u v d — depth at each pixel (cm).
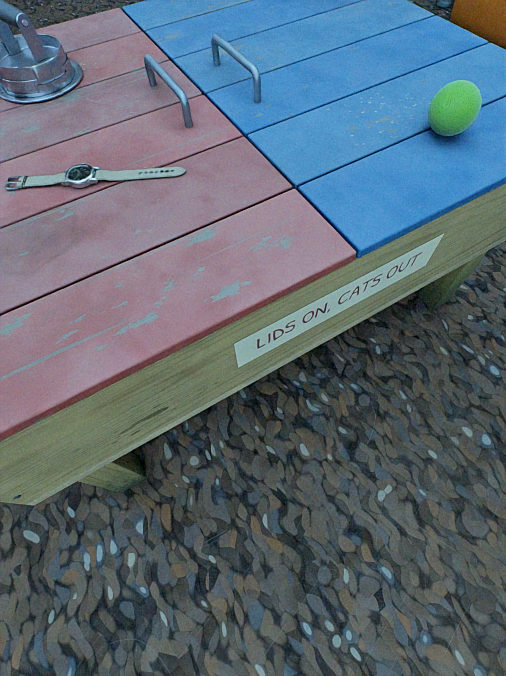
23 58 59.2
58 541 71.4
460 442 78.5
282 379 86.8
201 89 58.7
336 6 72.0
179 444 80.0
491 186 46.0
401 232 42.6
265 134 51.9
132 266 40.6
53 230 43.7
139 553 70.0
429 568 67.5
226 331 39.4
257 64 61.7
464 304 95.8
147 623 64.7
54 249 42.2
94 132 53.3
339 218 43.3
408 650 61.9
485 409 81.9
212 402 53.8
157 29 69.3
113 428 43.2
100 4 196.7
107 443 45.6
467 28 168.7
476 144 49.4
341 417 81.9
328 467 76.8
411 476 75.4
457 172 46.7
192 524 72.2
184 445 79.9
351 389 85.1
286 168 48.1
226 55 63.5
